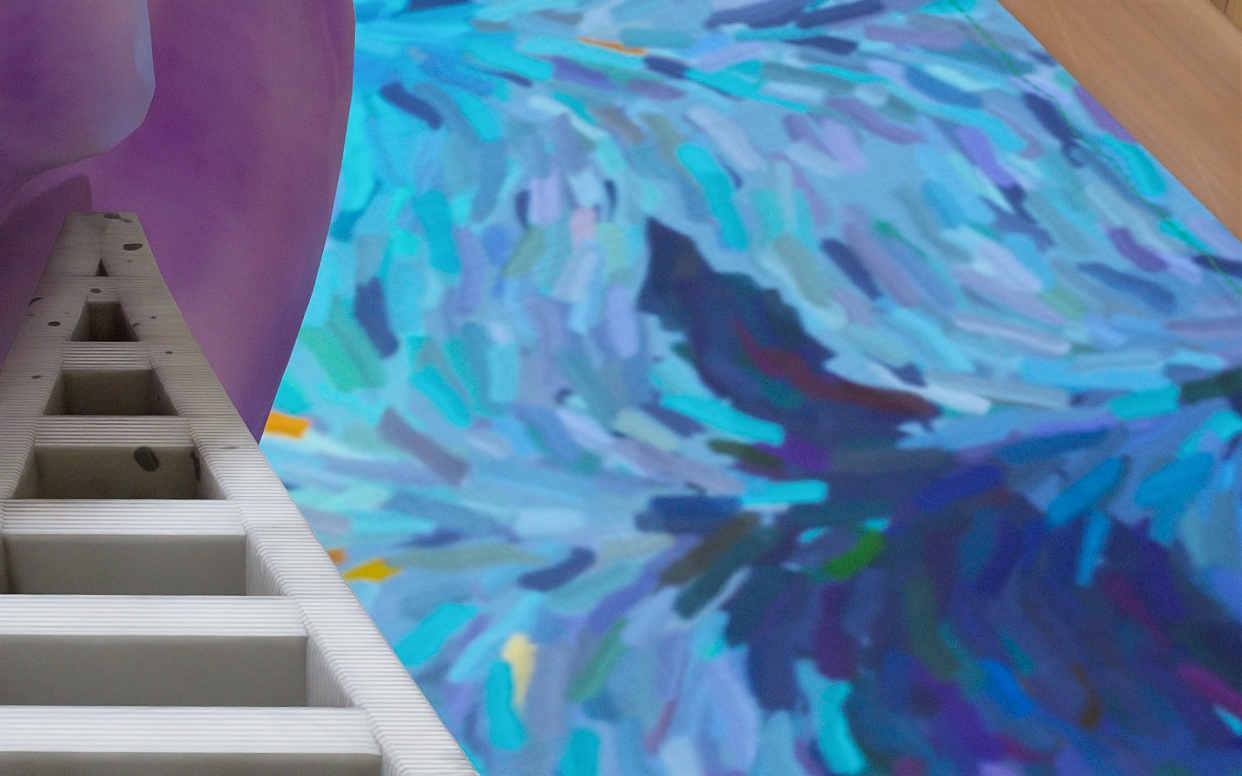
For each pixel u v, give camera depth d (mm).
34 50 151
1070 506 514
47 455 148
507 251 555
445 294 548
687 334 541
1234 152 576
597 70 589
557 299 547
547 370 535
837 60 591
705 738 481
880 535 509
